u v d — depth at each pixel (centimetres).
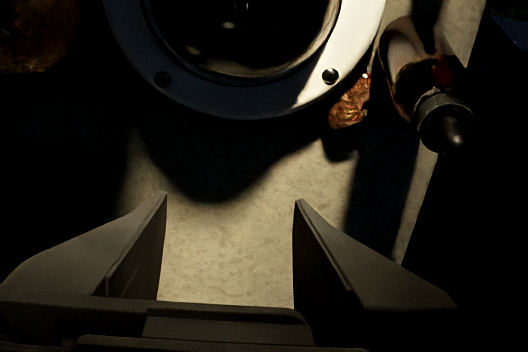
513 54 67.6
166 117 35.6
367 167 36.9
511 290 89.0
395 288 11.3
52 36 27.9
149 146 36.9
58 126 36.4
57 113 35.9
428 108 23.5
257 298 44.3
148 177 38.3
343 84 32.9
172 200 39.3
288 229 40.2
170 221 40.4
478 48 74.5
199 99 32.8
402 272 12.2
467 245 84.1
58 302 9.5
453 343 10.6
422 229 112.5
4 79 34.7
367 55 32.6
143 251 14.0
